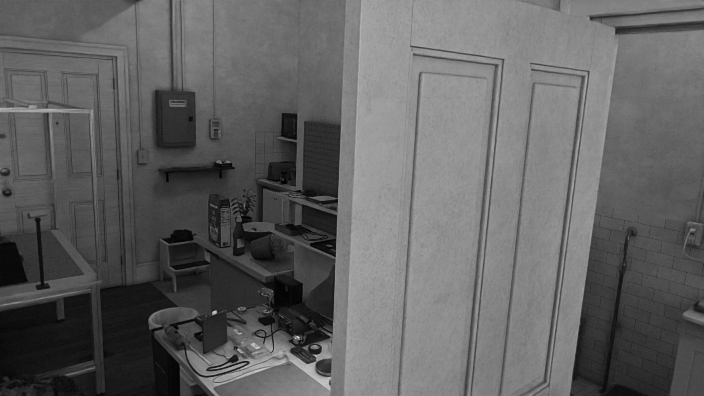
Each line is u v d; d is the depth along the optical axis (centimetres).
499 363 127.0
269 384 188.3
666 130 300.9
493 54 103.3
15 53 395.7
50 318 407.0
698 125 288.3
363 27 80.3
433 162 97.8
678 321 305.0
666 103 299.6
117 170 457.3
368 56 82.0
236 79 515.7
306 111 248.8
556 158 128.5
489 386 125.1
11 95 399.7
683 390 266.1
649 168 309.7
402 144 90.5
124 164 460.1
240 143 530.8
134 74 453.3
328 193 237.4
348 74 83.0
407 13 85.9
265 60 532.5
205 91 497.3
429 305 104.8
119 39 440.7
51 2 404.7
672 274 305.2
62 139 426.3
